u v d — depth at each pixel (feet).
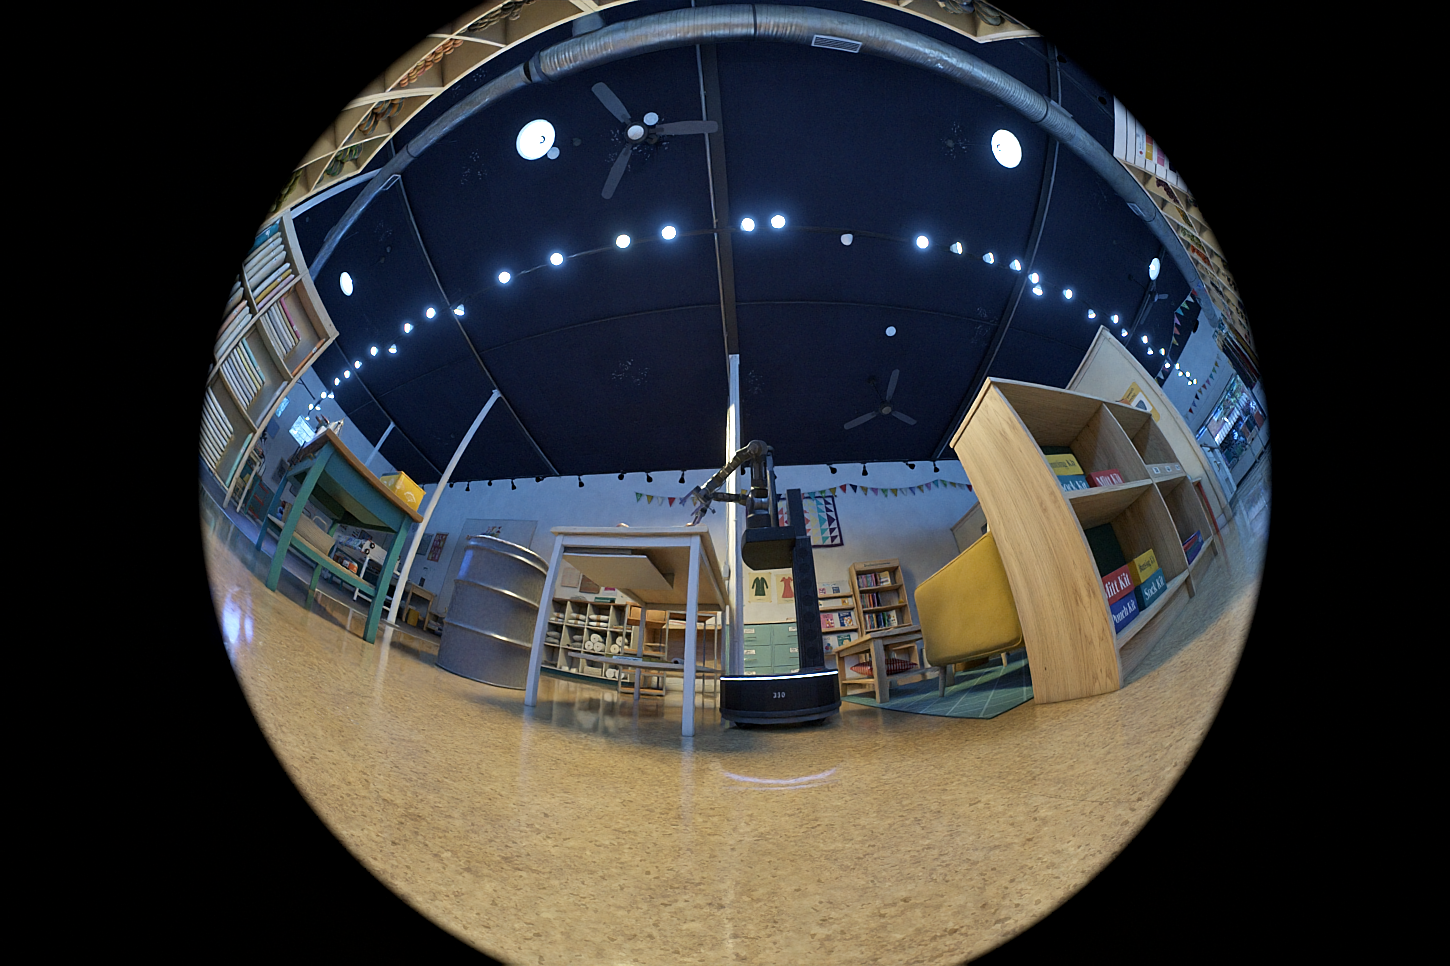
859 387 15.387
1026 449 1.977
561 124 5.028
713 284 11.150
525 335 12.200
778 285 11.173
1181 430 2.365
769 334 13.083
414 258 7.213
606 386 15.217
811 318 12.356
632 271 10.463
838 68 3.735
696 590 4.103
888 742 1.967
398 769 0.376
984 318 11.134
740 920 0.237
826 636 13.631
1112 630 0.893
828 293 11.340
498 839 0.355
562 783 1.051
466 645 3.742
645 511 19.072
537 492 20.528
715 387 15.553
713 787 1.364
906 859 0.394
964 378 14.270
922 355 13.432
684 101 5.142
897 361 13.883
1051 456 2.003
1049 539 1.691
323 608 1.897
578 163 6.514
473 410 15.672
